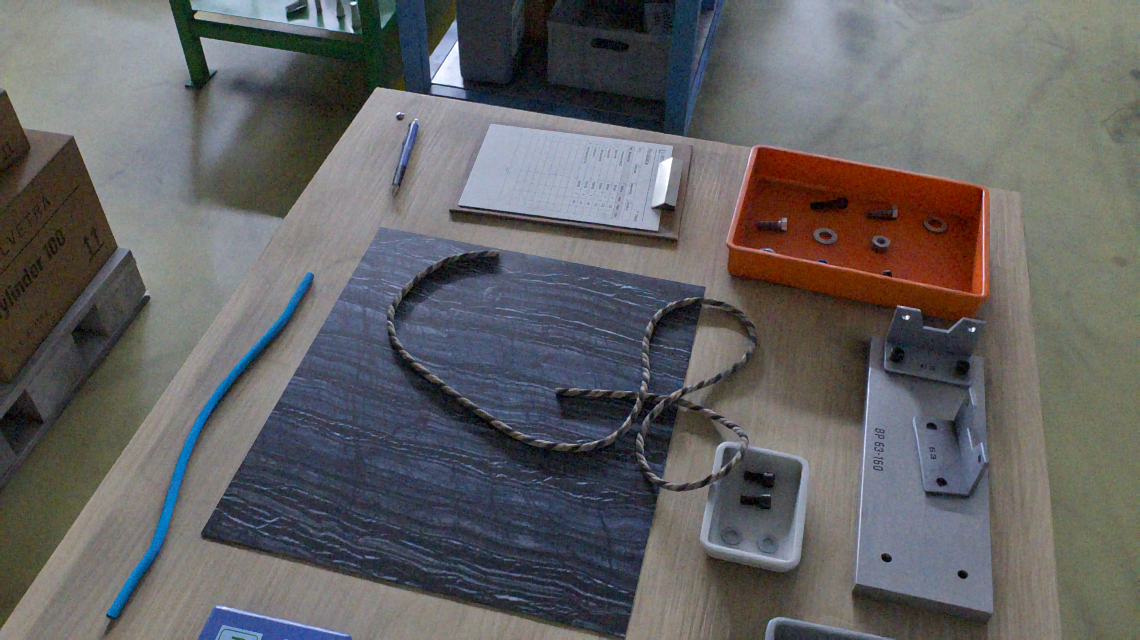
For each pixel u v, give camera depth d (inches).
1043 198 97.06
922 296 37.11
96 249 78.41
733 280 38.97
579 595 29.49
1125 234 93.59
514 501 31.72
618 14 104.62
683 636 28.70
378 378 35.13
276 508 31.36
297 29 116.01
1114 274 89.72
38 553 68.15
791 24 118.91
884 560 30.28
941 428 33.16
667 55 90.45
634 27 102.86
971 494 31.34
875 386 34.58
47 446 74.37
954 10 122.12
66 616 28.72
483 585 29.66
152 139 100.87
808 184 42.89
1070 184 98.68
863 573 29.55
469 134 45.25
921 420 33.38
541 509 31.53
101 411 76.76
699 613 29.21
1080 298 87.48
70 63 110.30
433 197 42.12
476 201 41.69
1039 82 111.36
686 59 84.79
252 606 29.08
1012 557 30.68
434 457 32.83
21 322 71.13
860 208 41.98
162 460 32.58
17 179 69.70
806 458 33.14
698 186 42.97
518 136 44.89
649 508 31.63
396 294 38.03
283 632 27.63
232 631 27.59
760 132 103.62
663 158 43.97
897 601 29.47
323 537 30.67
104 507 31.29
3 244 68.02
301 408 34.13
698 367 35.83
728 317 37.58
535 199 41.85
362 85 108.22
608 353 36.15
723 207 42.03
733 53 114.14
